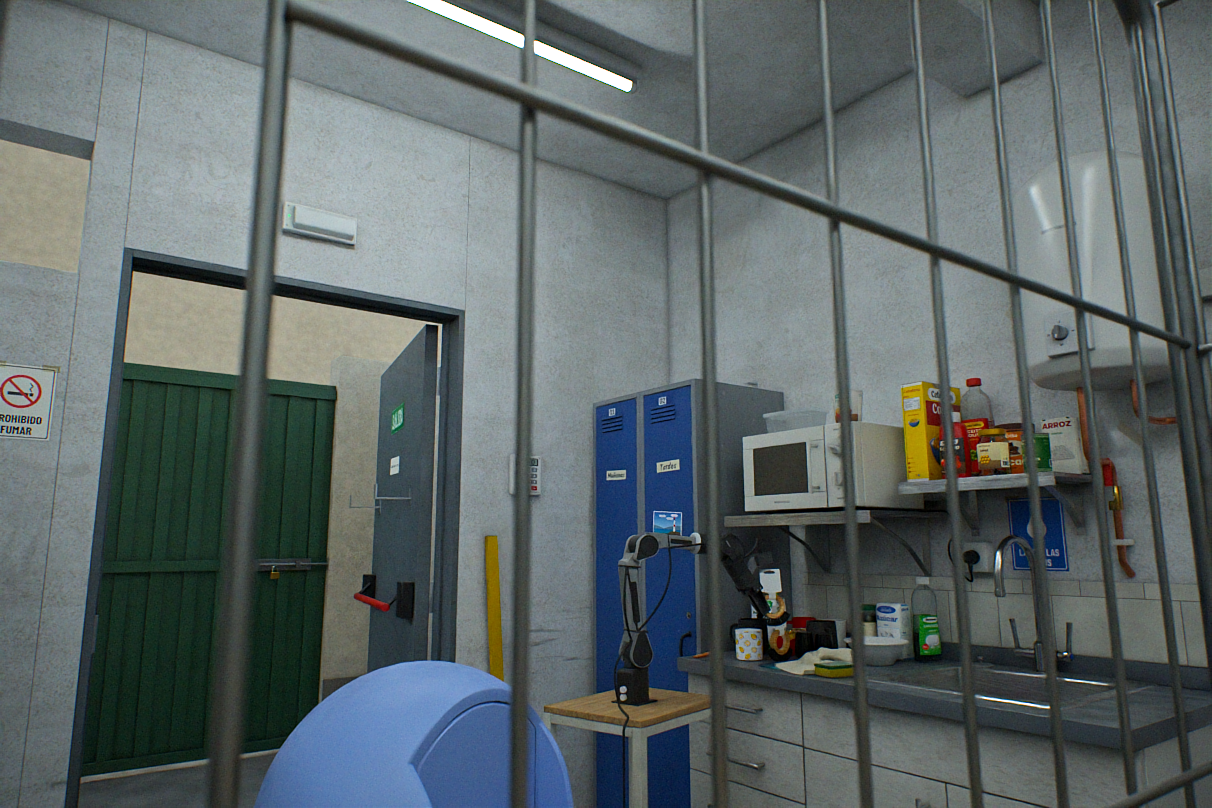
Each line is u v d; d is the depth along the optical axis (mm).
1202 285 1941
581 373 3274
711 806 2285
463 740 1094
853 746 1984
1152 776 1511
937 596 2437
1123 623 2029
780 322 3068
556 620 3039
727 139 3155
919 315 2591
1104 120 622
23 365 2169
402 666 1182
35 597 2115
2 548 2089
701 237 335
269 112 232
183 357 7754
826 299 2901
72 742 2118
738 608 2723
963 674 403
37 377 2184
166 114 2476
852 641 356
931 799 1810
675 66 2674
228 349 8006
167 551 4686
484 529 2916
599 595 3064
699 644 2606
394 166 2910
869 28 2195
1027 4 2344
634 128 310
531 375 273
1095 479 522
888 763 1904
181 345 7758
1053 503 2199
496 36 2378
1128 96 2152
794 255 3045
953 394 2389
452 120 3008
